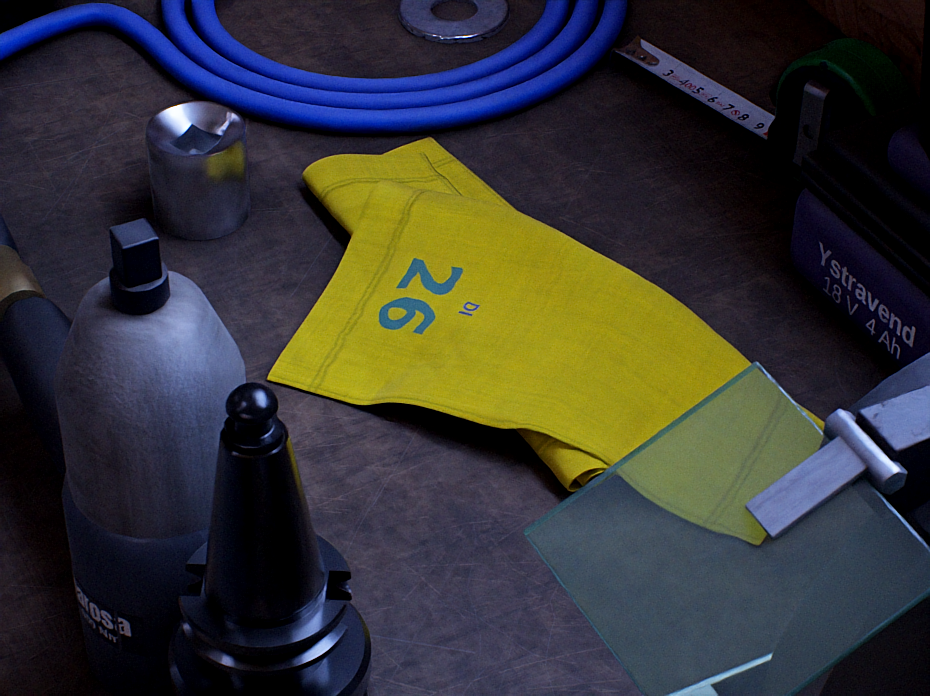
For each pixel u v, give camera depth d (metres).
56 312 0.868
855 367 0.923
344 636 0.684
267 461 0.637
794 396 0.909
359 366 0.915
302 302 0.953
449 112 1.046
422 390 0.892
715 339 0.904
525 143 1.045
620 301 0.911
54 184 1.017
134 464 0.696
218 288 0.960
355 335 0.928
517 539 0.845
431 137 1.048
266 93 1.061
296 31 1.119
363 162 1.011
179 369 0.685
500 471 0.873
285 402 0.903
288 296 0.956
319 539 0.698
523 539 0.845
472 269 0.944
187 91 1.076
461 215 0.960
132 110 1.063
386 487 0.866
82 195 1.010
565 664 0.797
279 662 0.671
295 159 1.034
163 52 1.083
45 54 1.101
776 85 1.010
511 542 0.843
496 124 1.057
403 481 0.868
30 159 1.032
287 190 1.015
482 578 0.829
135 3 1.138
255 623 0.668
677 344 0.901
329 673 0.693
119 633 0.748
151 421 0.687
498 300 0.932
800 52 1.108
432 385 0.893
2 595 0.820
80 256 0.976
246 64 1.079
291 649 0.666
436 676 0.792
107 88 1.078
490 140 1.047
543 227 0.947
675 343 0.901
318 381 0.910
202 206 0.973
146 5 1.137
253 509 0.645
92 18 1.113
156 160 0.965
